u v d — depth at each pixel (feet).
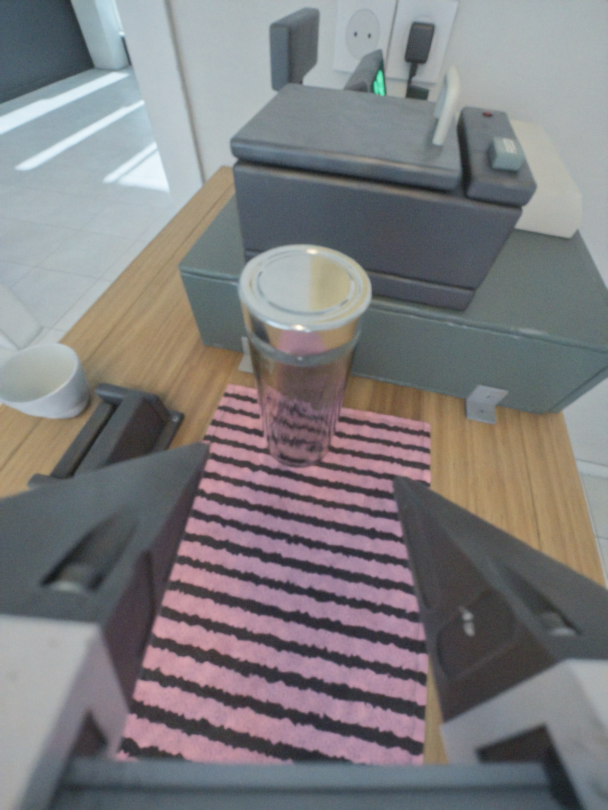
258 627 0.735
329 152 0.638
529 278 0.977
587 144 1.641
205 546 0.824
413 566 0.287
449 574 0.238
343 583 0.793
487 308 0.887
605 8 1.280
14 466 0.930
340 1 1.415
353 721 0.653
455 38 1.448
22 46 11.483
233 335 1.134
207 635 0.722
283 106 0.782
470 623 0.210
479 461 1.010
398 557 0.831
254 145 0.653
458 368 1.020
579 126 1.593
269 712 0.655
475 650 0.203
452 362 1.004
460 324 0.884
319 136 0.679
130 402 0.833
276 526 0.860
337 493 0.917
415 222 0.704
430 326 0.908
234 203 1.144
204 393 1.103
